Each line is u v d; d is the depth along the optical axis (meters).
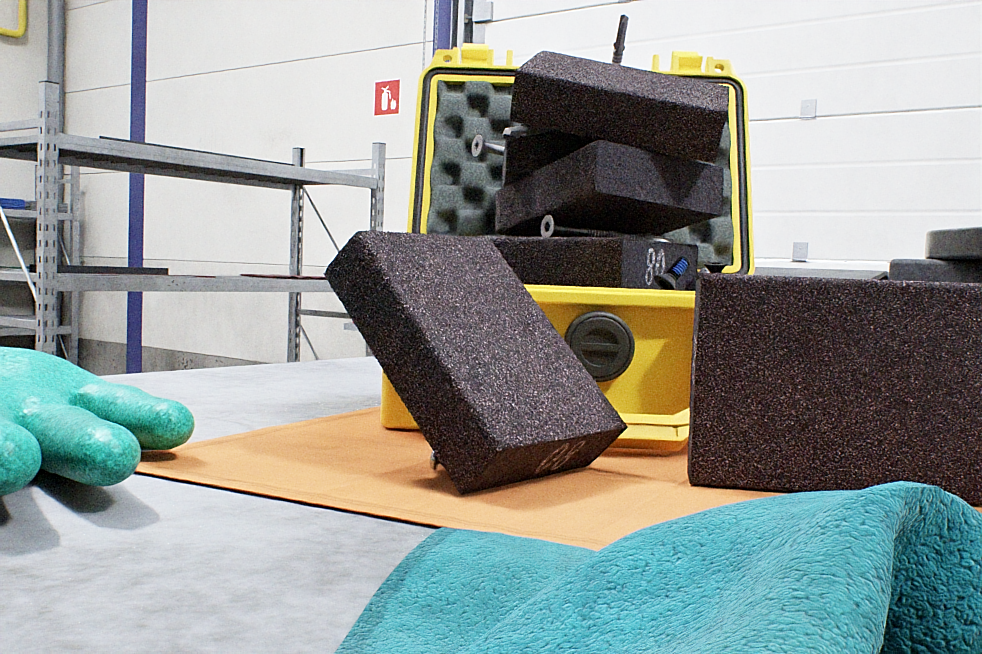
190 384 0.580
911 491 0.140
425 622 0.195
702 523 0.160
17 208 6.522
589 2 4.427
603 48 4.391
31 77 7.084
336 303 5.539
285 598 0.219
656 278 0.432
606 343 0.421
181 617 0.205
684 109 0.445
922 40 3.587
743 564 0.141
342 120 5.473
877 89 3.686
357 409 0.507
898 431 0.332
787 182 3.902
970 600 0.141
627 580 0.151
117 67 6.771
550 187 0.478
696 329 0.348
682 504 0.316
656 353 0.429
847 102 3.754
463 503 0.307
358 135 5.402
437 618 0.196
